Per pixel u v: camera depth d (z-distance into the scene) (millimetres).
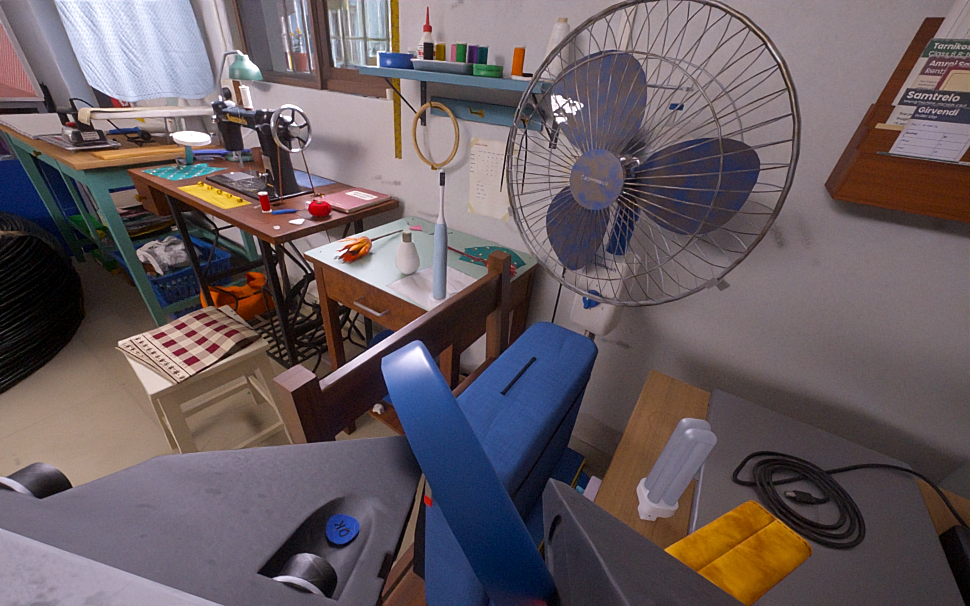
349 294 970
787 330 810
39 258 1547
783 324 809
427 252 1038
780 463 457
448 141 1094
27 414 1357
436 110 1058
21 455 1225
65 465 1207
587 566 60
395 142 1155
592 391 1178
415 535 563
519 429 382
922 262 652
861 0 573
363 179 1366
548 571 67
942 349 684
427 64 853
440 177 655
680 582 58
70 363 1582
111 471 1200
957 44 533
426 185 1210
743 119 707
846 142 644
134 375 1550
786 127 678
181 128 1635
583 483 1239
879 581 359
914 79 565
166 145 1587
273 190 1200
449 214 1207
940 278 648
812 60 626
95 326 1795
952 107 517
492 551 62
